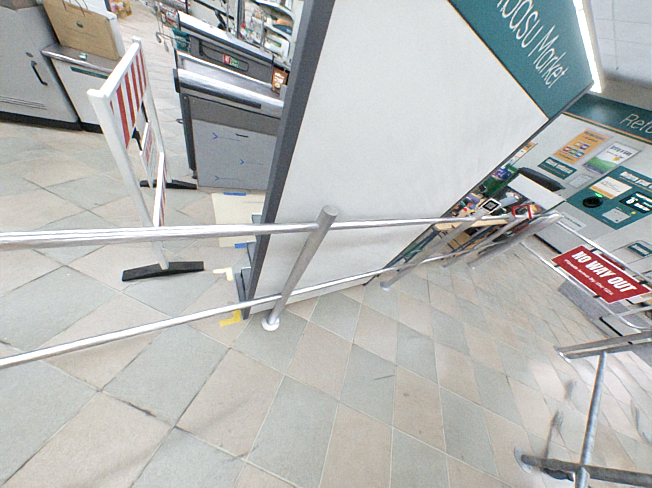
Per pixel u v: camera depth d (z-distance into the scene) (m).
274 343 1.117
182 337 0.987
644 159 3.957
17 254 0.981
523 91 0.545
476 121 0.568
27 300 0.881
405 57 0.354
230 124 1.592
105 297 0.988
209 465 0.747
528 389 1.532
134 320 0.966
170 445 0.747
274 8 4.423
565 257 1.908
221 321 1.098
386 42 0.324
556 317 2.462
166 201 1.542
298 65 0.301
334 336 1.271
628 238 4.182
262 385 0.969
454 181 0.811
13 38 1.247
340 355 1.202
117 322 0.938
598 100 4.336
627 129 4.076
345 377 1.127
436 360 1.419
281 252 0.721
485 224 1.681
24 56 1.312
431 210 0.958
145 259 1.183
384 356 1.298
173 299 1.089
